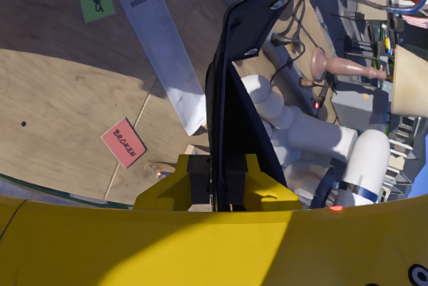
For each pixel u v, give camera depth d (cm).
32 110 27.0
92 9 28.3
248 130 13.1
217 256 5.3
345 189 58.5
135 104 38.5
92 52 30.9
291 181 64.8
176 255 5.3
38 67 25.8
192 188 10.2
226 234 5.8
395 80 54.5
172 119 44.8
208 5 42.5
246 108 11.4
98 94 33.5
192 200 10.6
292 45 66.7
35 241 5.2
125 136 38.6
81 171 34.8
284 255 5.2
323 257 5.0
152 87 40.0
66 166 32.8
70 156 32.9
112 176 39.1
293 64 64.3
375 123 96.7
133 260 5.1
